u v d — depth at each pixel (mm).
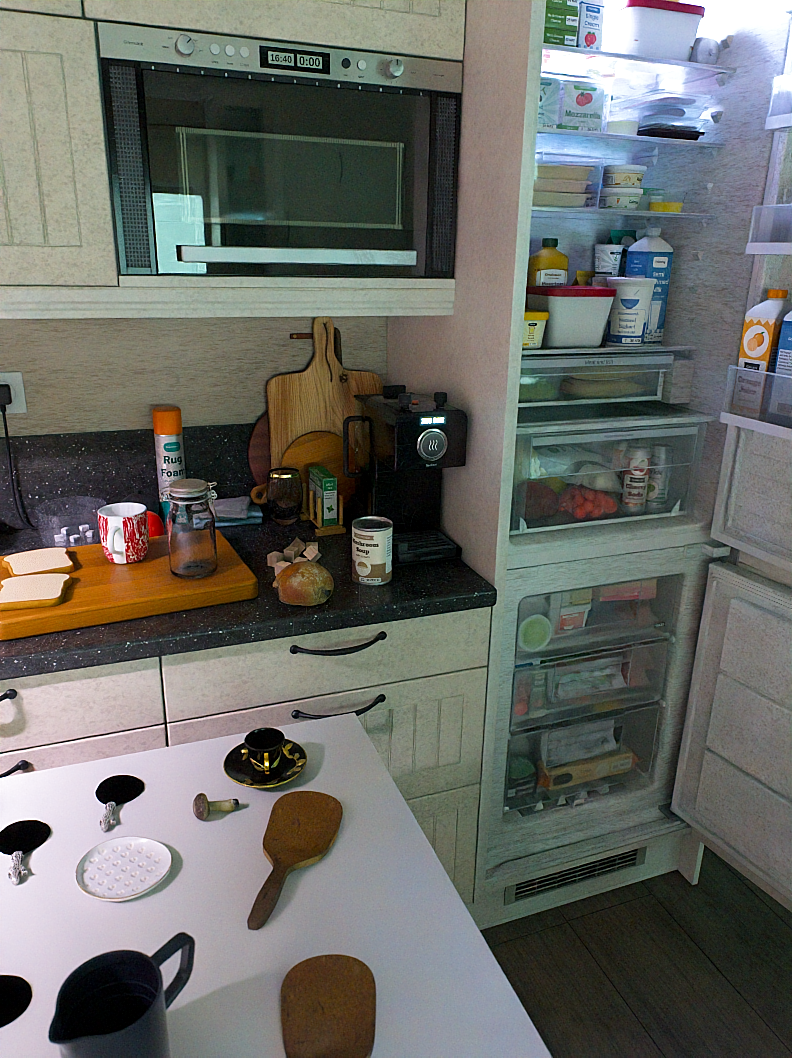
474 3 1323
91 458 1700
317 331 1770
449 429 1472
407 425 1438
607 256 1711
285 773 1137
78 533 1681
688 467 1766
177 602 1321
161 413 1645
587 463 1816
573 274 1893
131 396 1705
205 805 1043
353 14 1288
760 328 1419
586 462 1819
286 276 1401
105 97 1202
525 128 1222
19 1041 760
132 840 1006
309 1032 769
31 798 1091
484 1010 801
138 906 917
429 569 1534
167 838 1023
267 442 1810
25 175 1196
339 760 1187
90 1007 732
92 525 1730
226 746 1214
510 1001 812
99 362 1661
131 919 900
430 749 1542
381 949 868
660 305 1733
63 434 1668
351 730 1262
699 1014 1656
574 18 1400
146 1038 676
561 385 1712
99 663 1225
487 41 1296
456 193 1444
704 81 1608
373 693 1452
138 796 1100
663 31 1467
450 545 1561
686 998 1691
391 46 1324
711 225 1629
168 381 1723
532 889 1873
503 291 1330
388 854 1005
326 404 1810
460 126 1415
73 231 1242
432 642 1464
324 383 1799
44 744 1256
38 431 1660
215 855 997
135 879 951
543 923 1872
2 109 1160
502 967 1754
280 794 1111
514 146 1251
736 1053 1577
